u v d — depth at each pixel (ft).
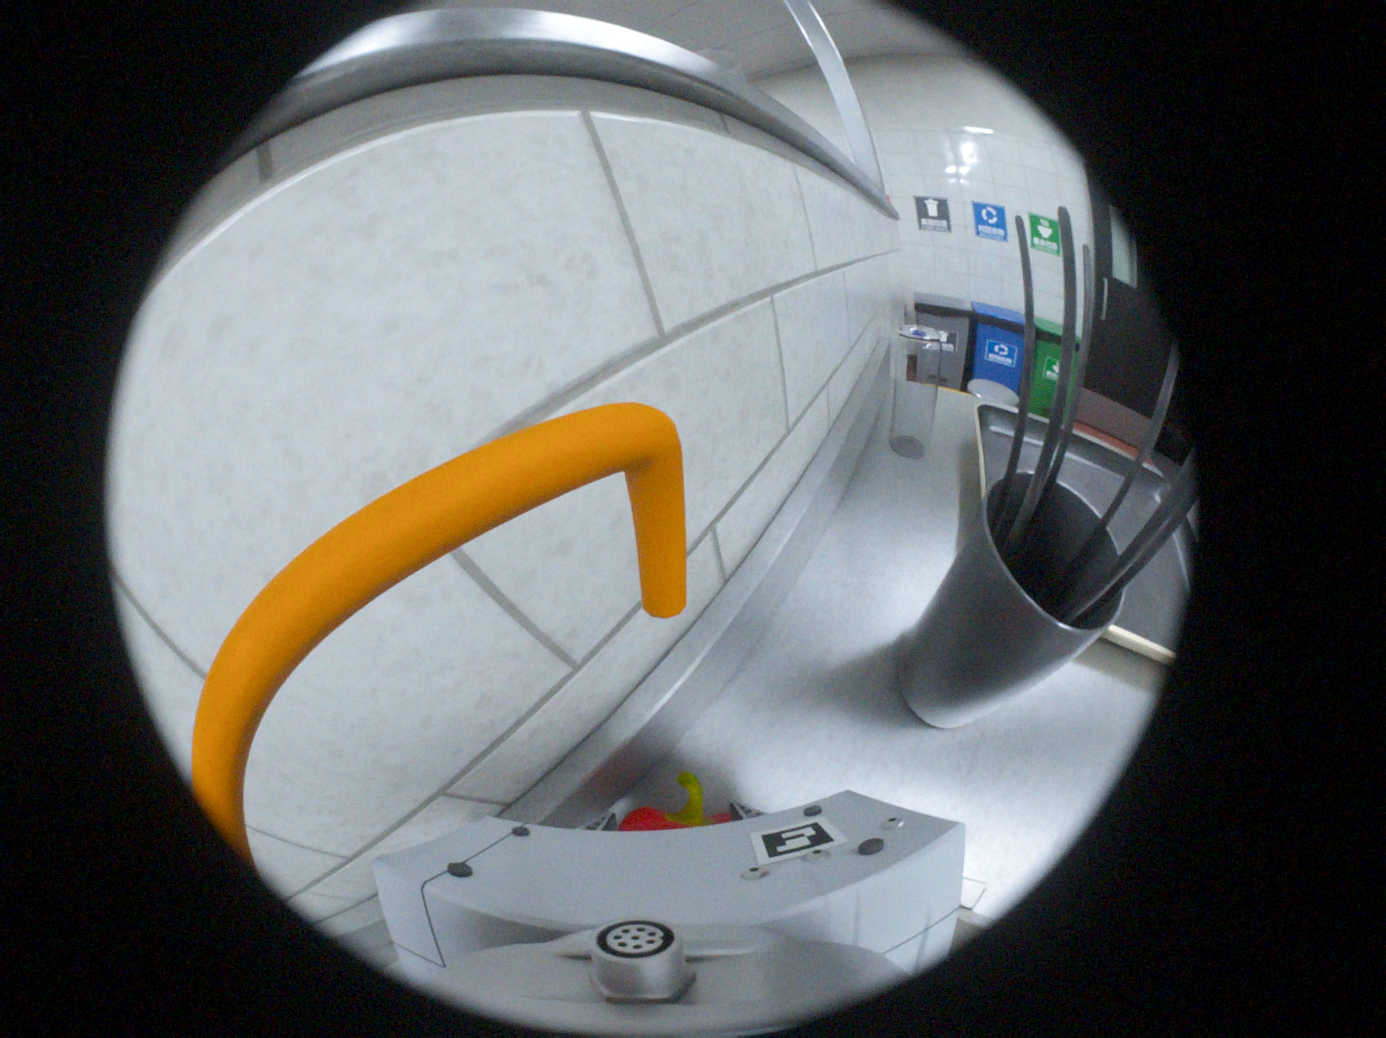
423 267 0.175
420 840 0.253
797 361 0.672
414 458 0.223
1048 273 2.365
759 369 0.556
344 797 0.168
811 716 0.589
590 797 0.444
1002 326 3.637
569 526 0.358
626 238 0.294
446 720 0.287
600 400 0.341
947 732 0.402
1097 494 0.467
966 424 1.098
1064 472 0.637
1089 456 0.553
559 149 0.198
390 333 0.178
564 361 0.298
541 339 0.273
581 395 0.323
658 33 1.811
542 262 0.245
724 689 0.716
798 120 0.374
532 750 0.404
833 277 0.762
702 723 0.662
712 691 0.666
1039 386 3.524
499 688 0.337
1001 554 0.270
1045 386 3.380
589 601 0.411
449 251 0.184
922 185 3.606
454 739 0.298
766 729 0.603
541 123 0.170
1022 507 0.220
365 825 0.182
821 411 0.874
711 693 0.666
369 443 0.191
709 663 0.587
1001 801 0.188
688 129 0.277
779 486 0.759
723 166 0.346
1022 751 0.238
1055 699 0.255
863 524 0.947
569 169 0.216
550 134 0.183
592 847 0.184
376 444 0.196
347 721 0.191
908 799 0.336
